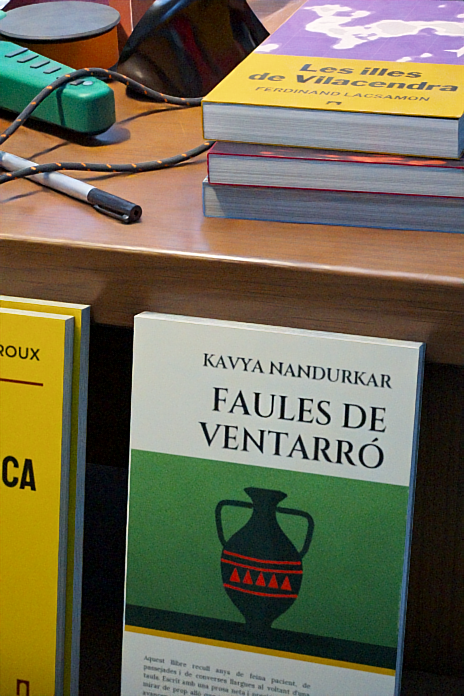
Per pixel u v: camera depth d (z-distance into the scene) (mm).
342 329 800
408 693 889
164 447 824
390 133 812
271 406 803
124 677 853
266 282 802
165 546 833
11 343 829
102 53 1031
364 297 790
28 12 1057
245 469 813
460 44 897
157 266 817
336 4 975
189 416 817
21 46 1021
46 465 835
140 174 901
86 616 959
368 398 788
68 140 951
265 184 829
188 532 828
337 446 796
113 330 884
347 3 976
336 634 814
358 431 792
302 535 810
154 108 994
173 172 902
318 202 829
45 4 1072
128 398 899
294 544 812
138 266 820
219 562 826
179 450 821
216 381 809
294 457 804
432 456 850
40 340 824
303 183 824
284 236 822
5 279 848
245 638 829
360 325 796
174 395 817
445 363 792
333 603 811
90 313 840
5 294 851
